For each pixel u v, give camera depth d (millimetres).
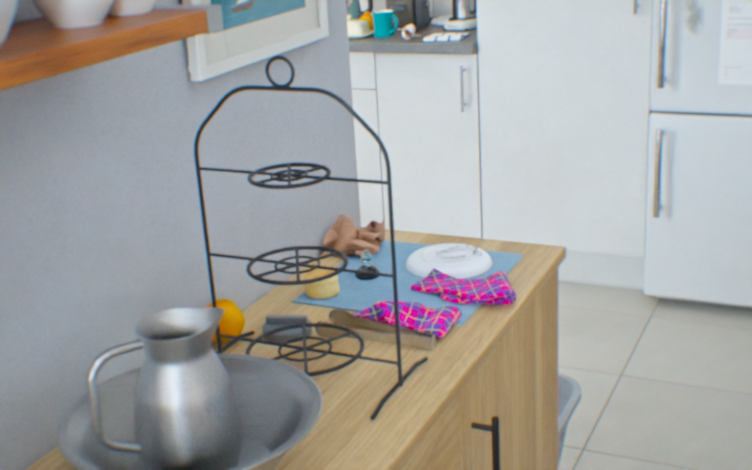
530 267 1898
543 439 2019
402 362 1564
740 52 3208
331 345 1537
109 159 1438
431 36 3758
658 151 3358
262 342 1564
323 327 1656
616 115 3524
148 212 1528
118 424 1335
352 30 3885
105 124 1423
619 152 3562
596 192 3645
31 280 1323
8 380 1303
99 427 1194
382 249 2024
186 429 1203
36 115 1304
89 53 1075
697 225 3446
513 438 1830
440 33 3839
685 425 2863
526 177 3739
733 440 2776
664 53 3252
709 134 3331
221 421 1225
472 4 3938
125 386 1365
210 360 1224
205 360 1217
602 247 3704
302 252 1967
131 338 1519
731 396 2998
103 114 1418
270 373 1376
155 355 1197
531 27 3549
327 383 1514
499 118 3709
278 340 1650
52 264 1355
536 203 3756
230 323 1633
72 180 1374
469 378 1544
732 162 3329
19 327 1311
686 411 2933
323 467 1301
